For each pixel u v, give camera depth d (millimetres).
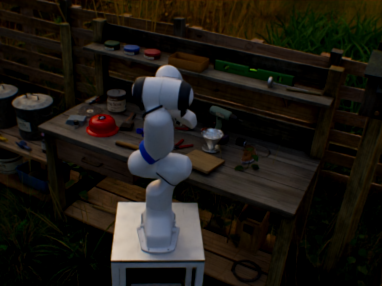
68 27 2925
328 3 10258
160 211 1791
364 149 2158
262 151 2367
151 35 2536
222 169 2186
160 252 1774
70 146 2403
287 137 2408
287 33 5826
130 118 2576
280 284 2344
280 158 2314
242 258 2518
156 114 1503
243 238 2563
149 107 1525
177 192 3161
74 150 2402
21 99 2966
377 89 1850
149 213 1806
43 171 3224
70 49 3005
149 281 2493
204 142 2414
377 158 2305
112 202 2896
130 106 2760
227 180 2103
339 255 2495
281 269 2127
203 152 2289
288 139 2411
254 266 2468
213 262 2476
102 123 2387
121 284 2292
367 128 2106
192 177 2107
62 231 2833
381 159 3919
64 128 2456
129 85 2764
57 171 2628
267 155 2333
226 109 2511
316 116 2278
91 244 2608
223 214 3173
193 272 2639
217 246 2592
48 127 2455
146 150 1618
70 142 2389
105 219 2742
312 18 6232
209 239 2641
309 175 2186
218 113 2335
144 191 3024
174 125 2570
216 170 2174
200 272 1797
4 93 3041
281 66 2254
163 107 1518
